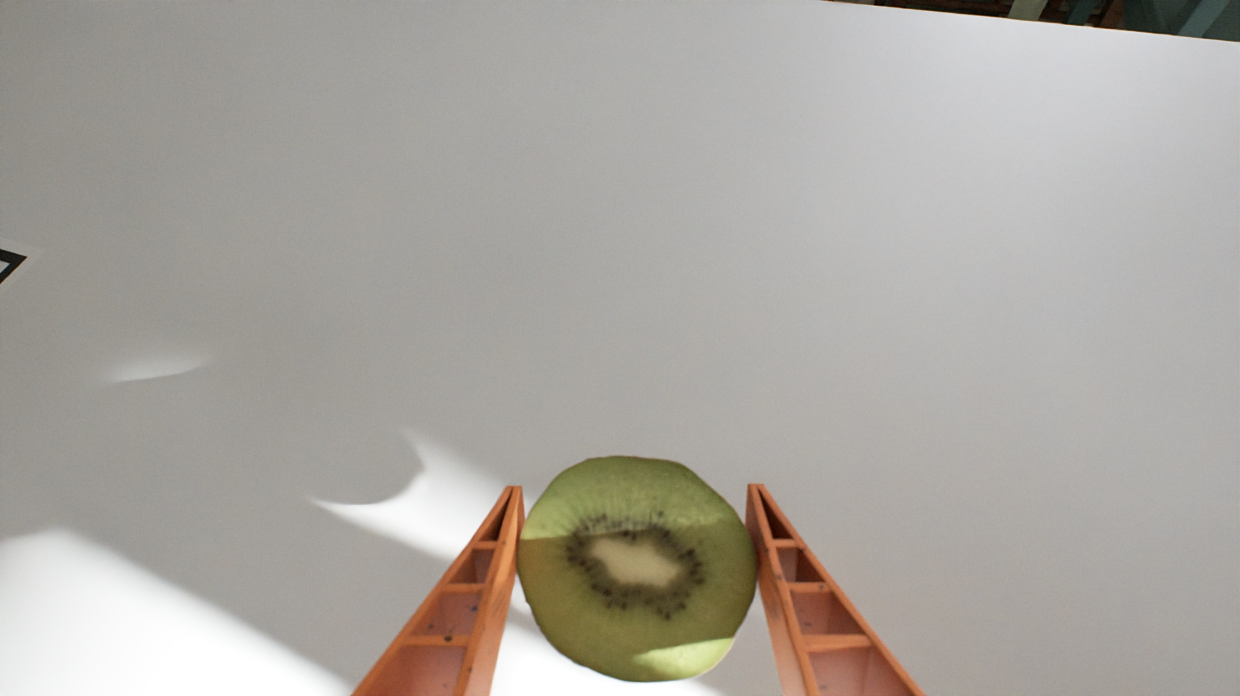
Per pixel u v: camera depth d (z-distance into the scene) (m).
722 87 0.368
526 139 0.360
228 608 0.237
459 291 0.306
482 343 0.289
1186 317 0.265
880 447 0.248
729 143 0.343
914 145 0.331
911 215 0.306
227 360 0.297
